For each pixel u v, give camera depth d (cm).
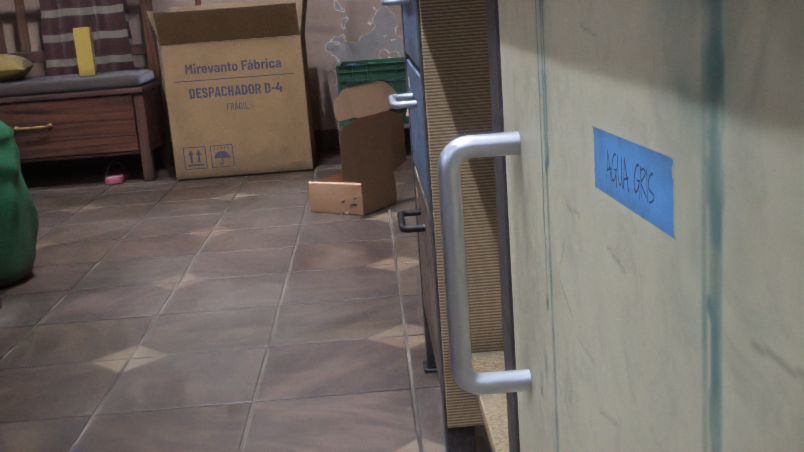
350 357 196.5
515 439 56.6
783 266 17.0
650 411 26.6
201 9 430.9
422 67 125.0
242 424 168.7
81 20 441.7
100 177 442.9
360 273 256.3
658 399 25.7
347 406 172.9
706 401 21.8
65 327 229.5
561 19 34.3
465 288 47.9
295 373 190.2
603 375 32.1
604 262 30.7
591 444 35.1
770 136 17.1
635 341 27.6
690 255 22.1
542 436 46.7
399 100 157.5
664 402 25.2
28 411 181.4
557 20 35.0
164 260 285.1
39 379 197.3
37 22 454.0
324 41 461.1
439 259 129.9
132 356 207.2
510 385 48.9
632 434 28.8
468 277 130.6
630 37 25.6
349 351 199.9
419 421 164.8
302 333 213.0
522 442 54.4
